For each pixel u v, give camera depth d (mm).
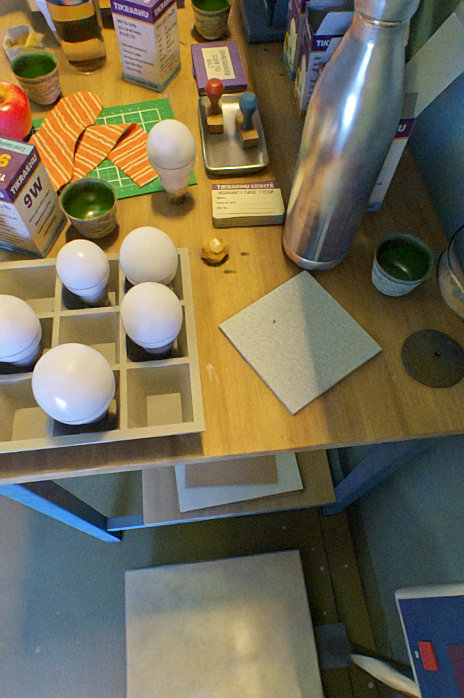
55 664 1049
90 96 702
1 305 406
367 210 608
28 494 628
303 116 687
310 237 505
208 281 556
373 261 573
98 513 969
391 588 933
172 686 963
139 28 639
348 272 564
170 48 686
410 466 789
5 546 1158
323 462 1083
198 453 462
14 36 741
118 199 611
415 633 484
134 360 476
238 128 654
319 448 478
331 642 993
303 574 1063
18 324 410
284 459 1074
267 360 503
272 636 1006
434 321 535
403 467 818
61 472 452
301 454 1090
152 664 980
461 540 647
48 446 418
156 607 1028
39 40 770
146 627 1010
